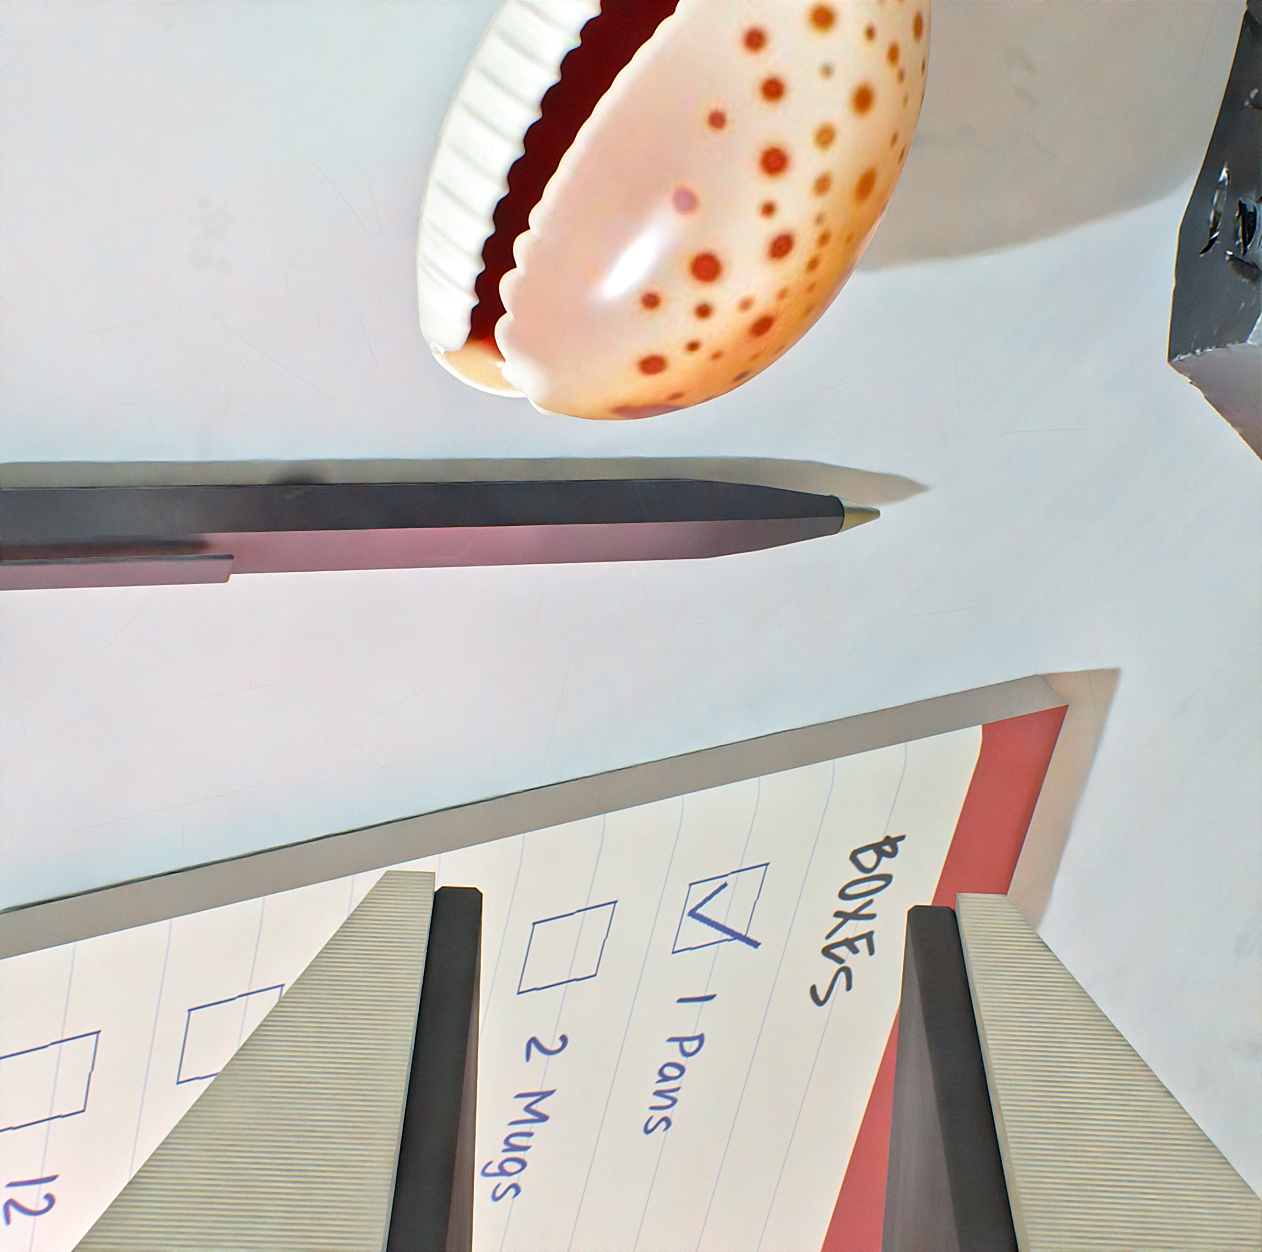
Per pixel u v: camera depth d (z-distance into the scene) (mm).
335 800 374
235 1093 121
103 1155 376
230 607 348
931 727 416
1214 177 386
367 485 341
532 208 328
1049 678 432
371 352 337
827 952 427
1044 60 364
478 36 321
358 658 362
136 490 325
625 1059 418
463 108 309
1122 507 419
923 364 383
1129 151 380
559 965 399
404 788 379
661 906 403
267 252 323
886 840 420
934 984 134
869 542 397
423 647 367
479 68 310
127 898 360
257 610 350
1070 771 447
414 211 329
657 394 304
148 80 304
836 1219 466
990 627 419
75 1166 374
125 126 306
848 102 295
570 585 373
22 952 350
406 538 342
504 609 370
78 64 299
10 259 308
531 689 380
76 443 324
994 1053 127
